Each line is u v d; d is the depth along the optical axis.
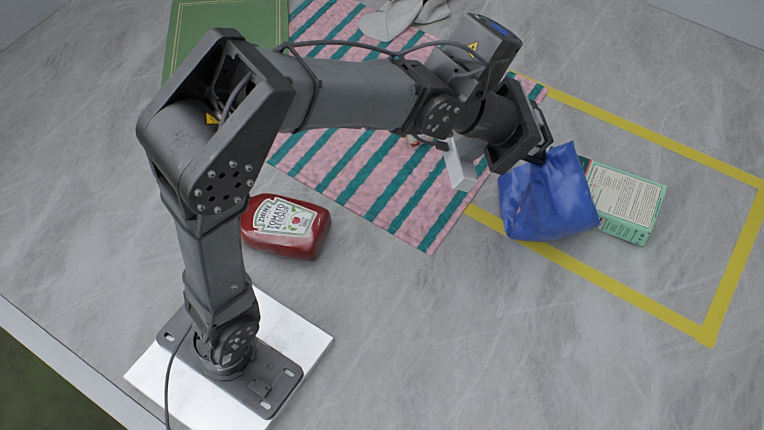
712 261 0.904
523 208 0.883
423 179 0.975
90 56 1.121
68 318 0.859
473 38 0.674
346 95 0.550
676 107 1.057
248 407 0.771
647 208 0.896
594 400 0.800
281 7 1.174
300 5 1.184
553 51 1.125
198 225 0.525
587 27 1.158
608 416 0.789
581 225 0.856
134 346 0.838
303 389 0.808
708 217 0.943
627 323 0.854
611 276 0.891
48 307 0.867
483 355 0.831
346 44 0.582
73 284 0.886
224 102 0.519
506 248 0.915
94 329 0.850
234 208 0.548
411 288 0.882
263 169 0.990
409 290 0.881
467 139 0.802
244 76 0.513
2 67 1.108
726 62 1.112
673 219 0.941
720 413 0.790
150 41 1.140
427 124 0.651
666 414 0.790
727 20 1.127
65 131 1.031
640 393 0.804
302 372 0.794
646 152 1.007
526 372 0.819
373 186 0.968
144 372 0.803
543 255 0.909
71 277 0.891
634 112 1.051
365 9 1.178
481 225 0.936
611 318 0.858
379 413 0.792
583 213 0.850
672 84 1.084
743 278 0.889
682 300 0.872
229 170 0.489
